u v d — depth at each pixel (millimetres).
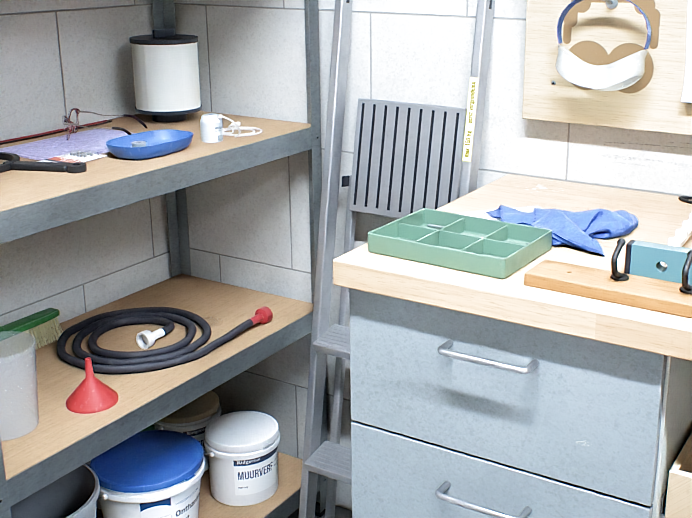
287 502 2157
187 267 2354
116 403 1699
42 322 1933
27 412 1665
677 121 1642
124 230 2201
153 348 1930
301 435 2338
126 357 1867
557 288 1234
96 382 1686
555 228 1428
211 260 2343
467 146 1811
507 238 1444
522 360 1271
